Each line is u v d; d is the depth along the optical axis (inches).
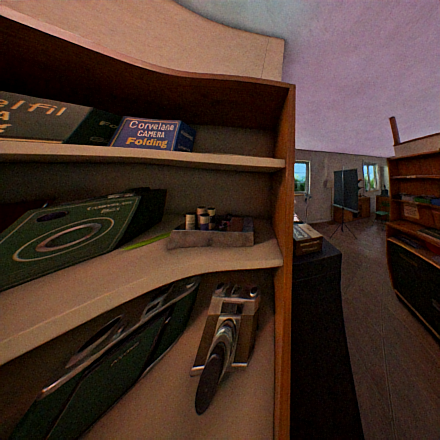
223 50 23.90
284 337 6.97
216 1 22.21
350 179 111.71
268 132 21.87
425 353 37.10
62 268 7.81
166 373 8.93
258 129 21.49
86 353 8.46
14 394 10.29
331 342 18.96
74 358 8.35
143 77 8.77
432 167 45.19
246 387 8.10
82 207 8.14
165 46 20.48
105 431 8.29
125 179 14.34
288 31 27.41
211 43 23.44
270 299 11.63
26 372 10.91
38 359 11.26
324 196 161.68
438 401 32.72
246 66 24.56
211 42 23.50
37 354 11.51
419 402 31.86
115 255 7.98
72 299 6.11
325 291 20.25
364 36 27.04
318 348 18.28
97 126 9.24
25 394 10.13
